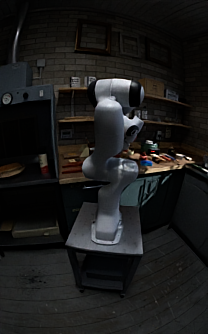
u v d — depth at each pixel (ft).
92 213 2.764
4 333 1.040
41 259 3.865
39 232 3.979
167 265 3.670
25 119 3.449
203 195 3.496
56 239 4.008
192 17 1.945
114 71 4.172
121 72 4.250
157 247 4.451
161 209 4.813
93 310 2.438
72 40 3.249
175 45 4.121
